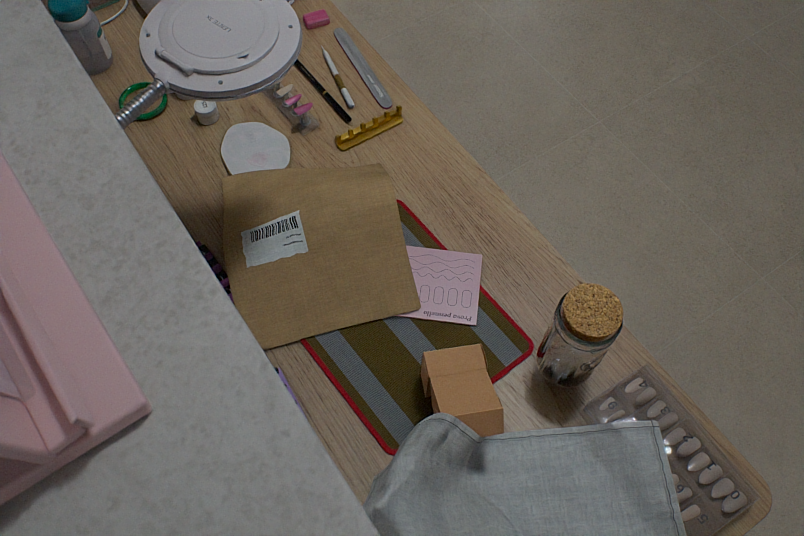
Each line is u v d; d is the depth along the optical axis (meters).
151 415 0.268
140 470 0.258
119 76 1.072
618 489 0.786
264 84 0.665
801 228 1.876
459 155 1.012
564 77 2.118
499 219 0.961
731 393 1.653
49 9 0.983
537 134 2.012
